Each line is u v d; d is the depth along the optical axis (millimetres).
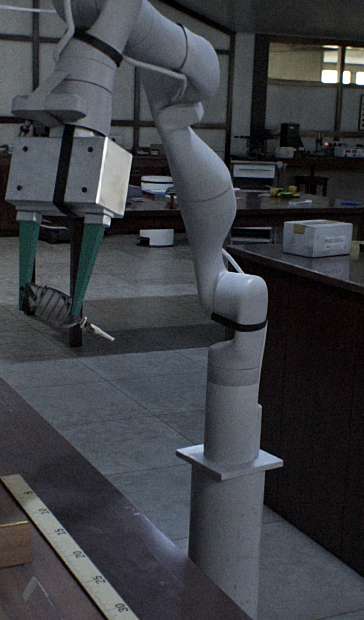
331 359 3007
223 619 961
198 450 1737
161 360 5351
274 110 11834
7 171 9800
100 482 1296
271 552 3072
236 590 1711
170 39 1258
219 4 10419
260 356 1678
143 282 7715
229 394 1650
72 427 4185
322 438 3081
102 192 1047
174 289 7467
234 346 1624
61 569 829
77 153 1059
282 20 11009
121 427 4209
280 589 2838
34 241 1101
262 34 11512
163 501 3436
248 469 1661
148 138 11181
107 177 1054
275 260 3254
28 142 1087
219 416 1664
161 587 1019
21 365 5141
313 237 3303
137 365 5228
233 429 1663
